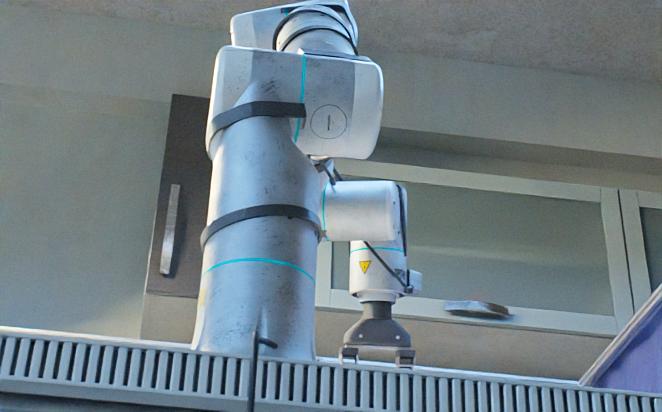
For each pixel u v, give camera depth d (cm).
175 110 329.8
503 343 315.6
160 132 362.0
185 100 332.3
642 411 118.1
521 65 386.5
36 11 369.3
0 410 111.7
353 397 113.5
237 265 128.9
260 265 128.7
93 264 332.7
